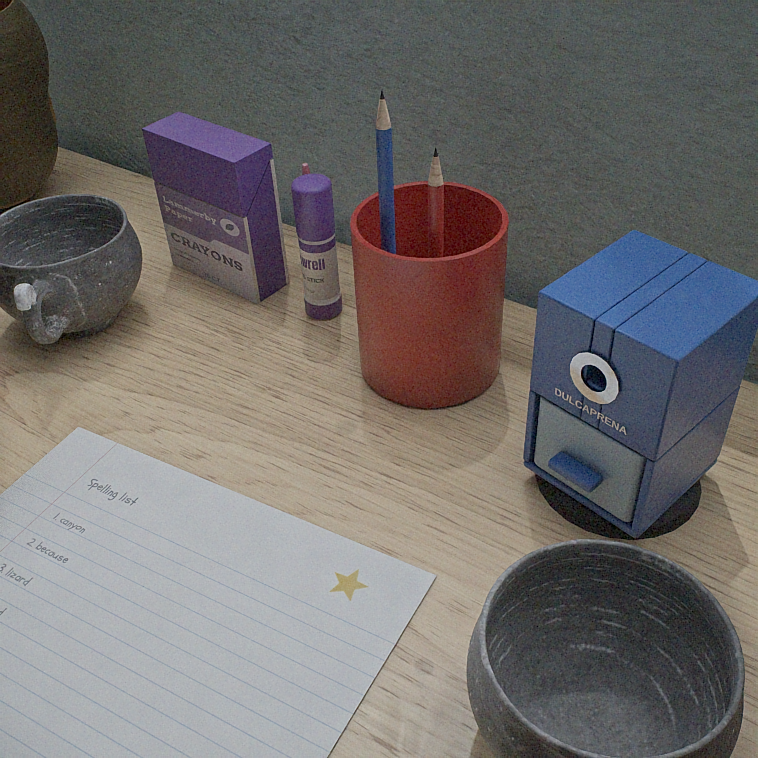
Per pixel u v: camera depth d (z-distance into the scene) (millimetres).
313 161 606
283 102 591
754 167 430
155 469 443
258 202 517
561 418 385
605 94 454
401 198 469
